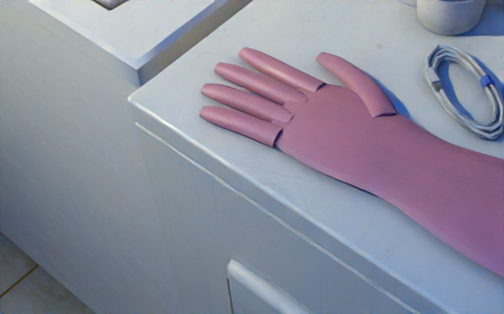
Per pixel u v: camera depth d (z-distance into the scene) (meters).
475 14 0.782
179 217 0.874
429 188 0.666
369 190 0.677
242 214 0.761
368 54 0.790
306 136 0.711
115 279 1.344
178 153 0.776
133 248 1.178
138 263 1.205
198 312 1.027
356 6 0.836
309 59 0.791
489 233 0.634
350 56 0.790
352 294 0.707
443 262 0.639
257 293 0.824
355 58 0.788
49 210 1.361
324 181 0.696
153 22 0.840
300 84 0.751
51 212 1.360
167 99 0.770
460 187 0.663
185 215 0.859
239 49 0.807
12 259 1.781
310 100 0.737
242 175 0.709
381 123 0.713
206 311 1.003
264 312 0.840
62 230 1.382
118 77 0.857
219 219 0.804
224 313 0.963
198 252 0.899
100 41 0.831
